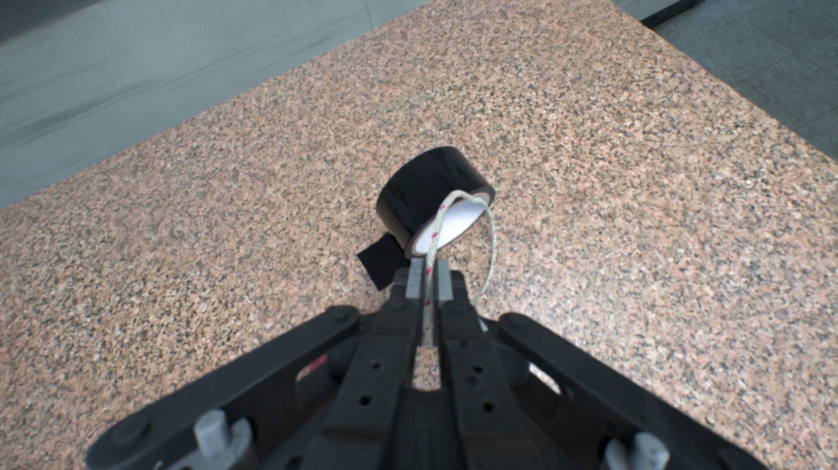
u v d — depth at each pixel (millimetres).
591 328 252
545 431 78
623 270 266
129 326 302
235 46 689
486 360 67
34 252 350
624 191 293
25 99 596
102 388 283
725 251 262
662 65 342
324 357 255
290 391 73
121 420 57
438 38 401
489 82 363
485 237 292
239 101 402
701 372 232
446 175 212
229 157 368
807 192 272
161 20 592
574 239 281
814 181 275
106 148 743
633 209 285
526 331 84
